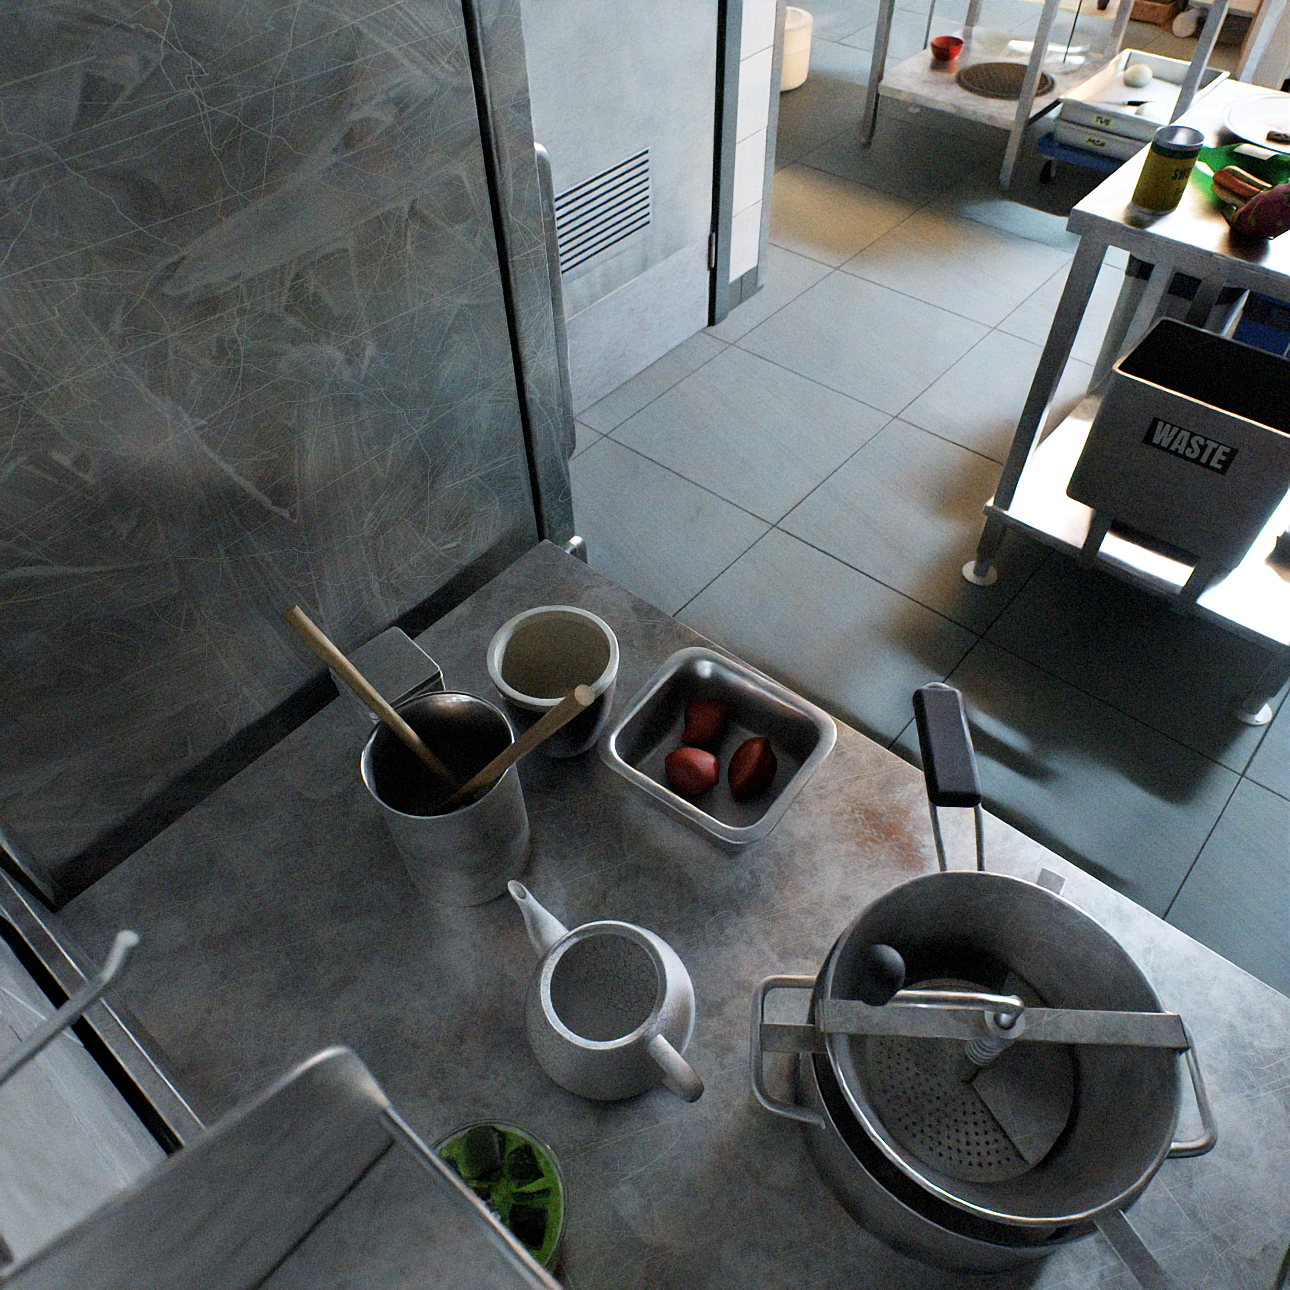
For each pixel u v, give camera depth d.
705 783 0.871
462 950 0.805
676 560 2.322
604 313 2.551
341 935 0.816
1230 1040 0.745
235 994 0.785
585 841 0.867
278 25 0.633
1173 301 2.288
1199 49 2.862
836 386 2.757
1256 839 1.813
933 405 2.690
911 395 2.723
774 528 2.386
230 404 0.744
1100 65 3.619
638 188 2.403
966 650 2.124
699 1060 0.744
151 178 0.620
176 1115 0.633
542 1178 0.571
